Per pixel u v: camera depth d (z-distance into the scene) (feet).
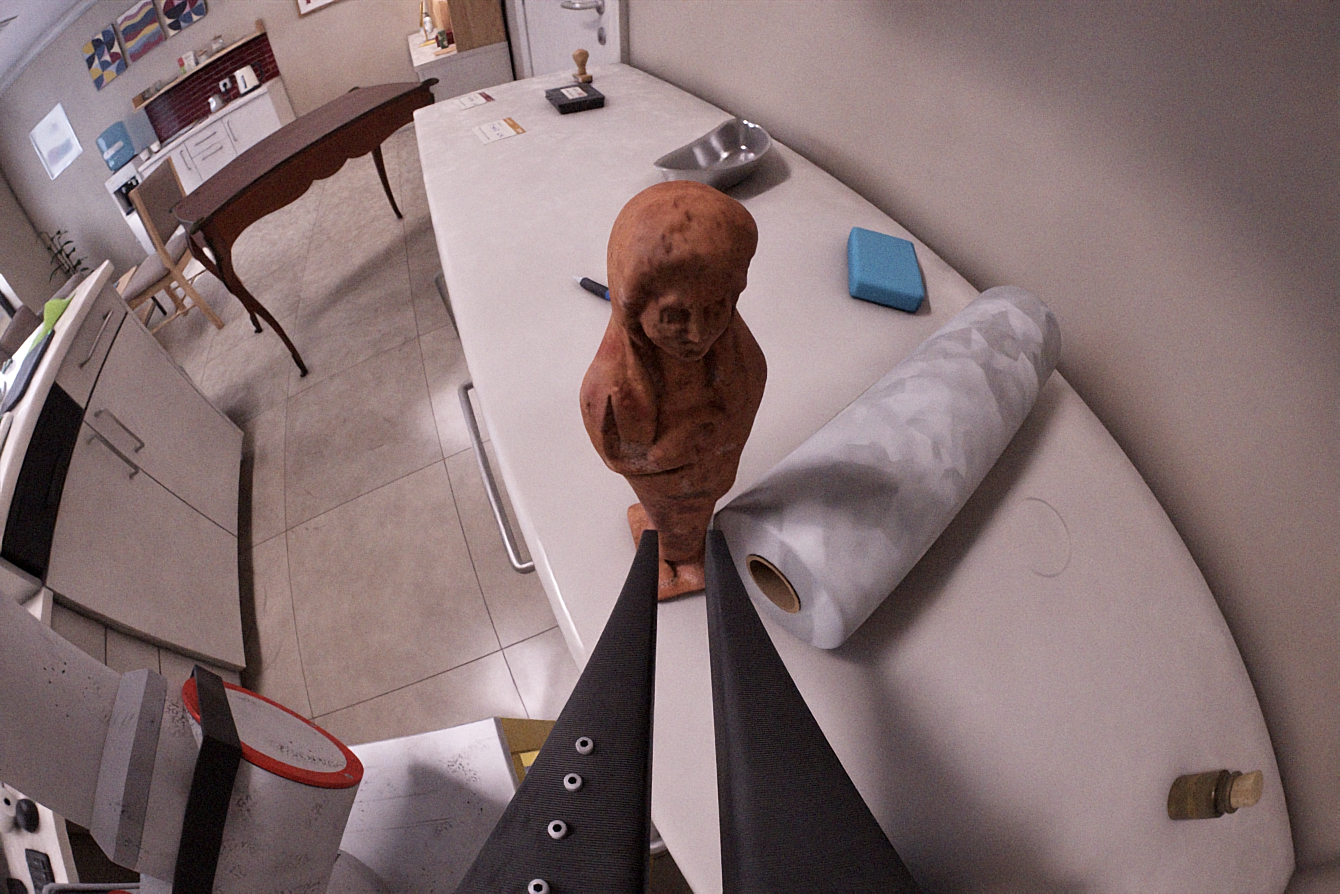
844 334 1.143
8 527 0.862
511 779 0.987
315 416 4.667
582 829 0.167
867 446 0.647
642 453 0.485
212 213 2.926
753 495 0.654
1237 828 0.352
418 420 4.620
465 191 1.572
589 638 0.764
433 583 3.728
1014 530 0.859
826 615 0.586
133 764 0.279
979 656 0.728
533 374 1.064
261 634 3.333
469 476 4.279
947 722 0.670
